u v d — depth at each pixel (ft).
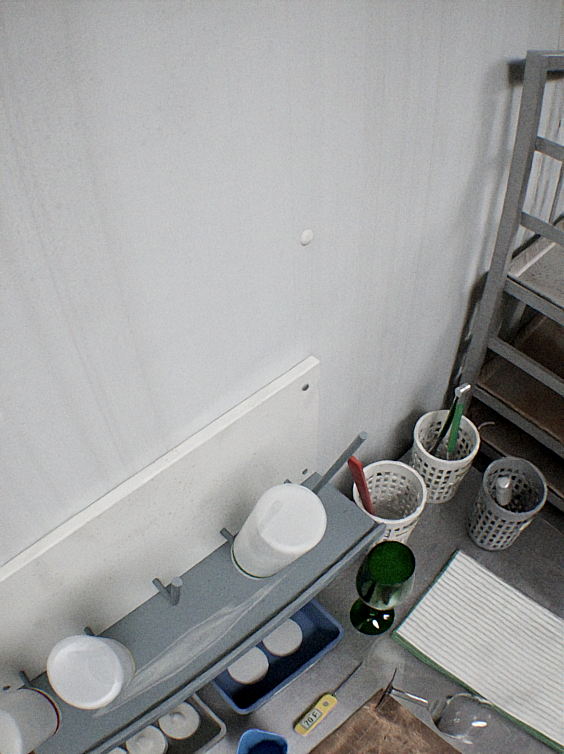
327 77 1.309
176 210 1.244
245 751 1.956
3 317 1.057
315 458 2.428
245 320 1.657
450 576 2.655
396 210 1.905
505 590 2.573
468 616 2.490
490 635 2.399
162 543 1.913
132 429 1.557
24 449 1.290
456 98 1.769
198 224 1.318
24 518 1.410
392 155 1.704
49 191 0.978
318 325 1.957
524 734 2.005
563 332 3.661
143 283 1.299
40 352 1.181
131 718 1.704
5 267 0.998
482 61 1.745
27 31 0.729
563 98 2.471
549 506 3.569
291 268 1.674
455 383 3.509
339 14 1.190
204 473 1.858
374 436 2.946
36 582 1.509
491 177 2.314
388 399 2.802
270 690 2.296
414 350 2.704
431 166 1.906
